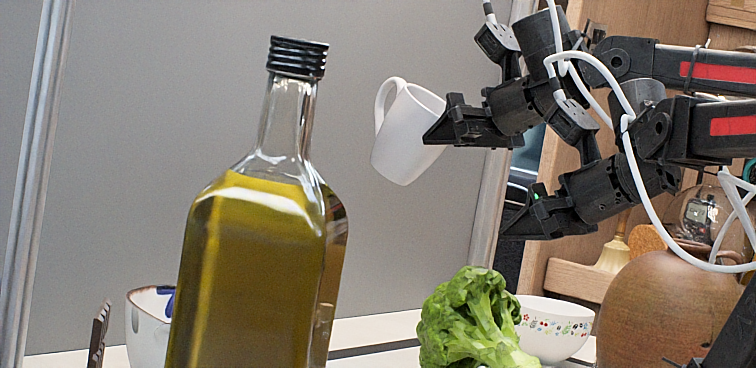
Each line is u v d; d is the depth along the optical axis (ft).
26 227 4.832
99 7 6.236
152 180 6.694
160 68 6.599
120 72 6.408
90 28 6.218
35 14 5.962
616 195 6.002
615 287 6.846
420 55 8.179
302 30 7.335
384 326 8.044
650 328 6.665
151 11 6.486
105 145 6.419
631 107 6.005
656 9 10.206
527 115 6.723
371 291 8.231
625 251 9.656
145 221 6.707
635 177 5.843
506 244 11.134
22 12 5.905
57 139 6.189
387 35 7.902
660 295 6.675
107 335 6.645
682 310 6.641
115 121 6.440
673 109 5.738
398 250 8.366
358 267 8.091
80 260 6.427
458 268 8.909
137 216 6.660
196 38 6.746
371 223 8.110
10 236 4.861
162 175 6.740
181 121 6.772
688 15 10.596
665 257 6.806
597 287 9.501
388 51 7.936
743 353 5.300
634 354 6.702
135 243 6.682
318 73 3.076
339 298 8.005
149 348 5.834
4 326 4.890
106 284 6.582
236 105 7.052
